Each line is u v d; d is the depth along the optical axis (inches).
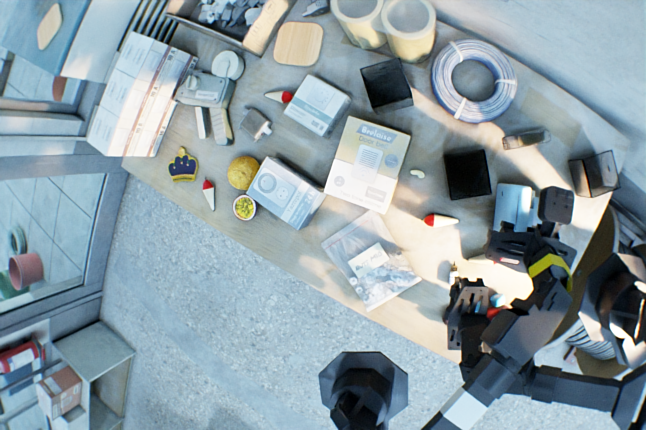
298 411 68.42
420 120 27.00
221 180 31.57
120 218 73.02
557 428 55.79
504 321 14.70
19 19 24.30
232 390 71.62
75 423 58.60
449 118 26.44
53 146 46.42
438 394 61.00
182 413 77.02
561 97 23.84
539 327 14.29
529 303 14.52
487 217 26.72
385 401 27.43
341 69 27.87
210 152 31.51
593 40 15.43
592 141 23.61
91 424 73.81
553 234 16.63
